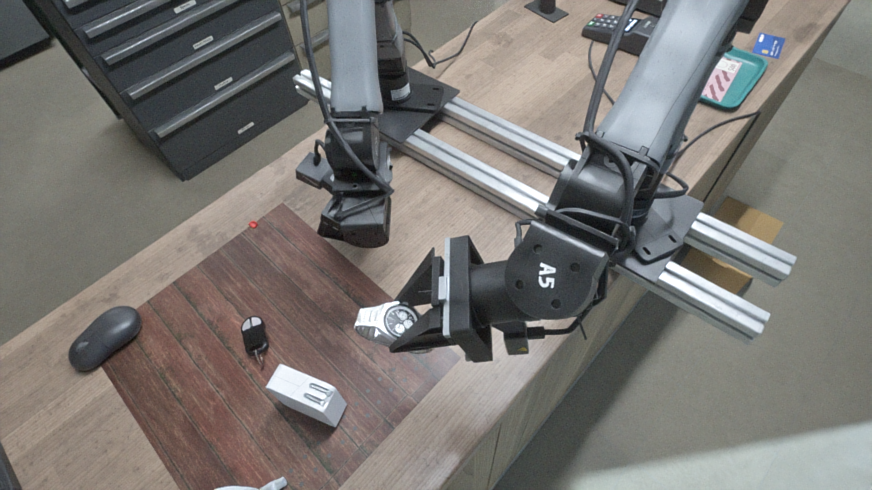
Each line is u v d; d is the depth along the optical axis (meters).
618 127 0.394
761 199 1.969
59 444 0.670
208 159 2.242
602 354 1.634
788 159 2.083
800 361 1.581
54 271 1.975
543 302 0.333
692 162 0.898
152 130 1.969
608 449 1.463
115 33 1.685
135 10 1.661
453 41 1.168
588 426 1.504
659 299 1.739
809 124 2.196
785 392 1.527
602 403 1.542
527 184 0.891
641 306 1.728
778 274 0.718
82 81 2.732
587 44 1.128
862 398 1.503
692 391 1.546
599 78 0.398
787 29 1.115
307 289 0.789
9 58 2.866
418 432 0.650
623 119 0.395
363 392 0.685
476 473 0.824
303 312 0.765
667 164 0.619
